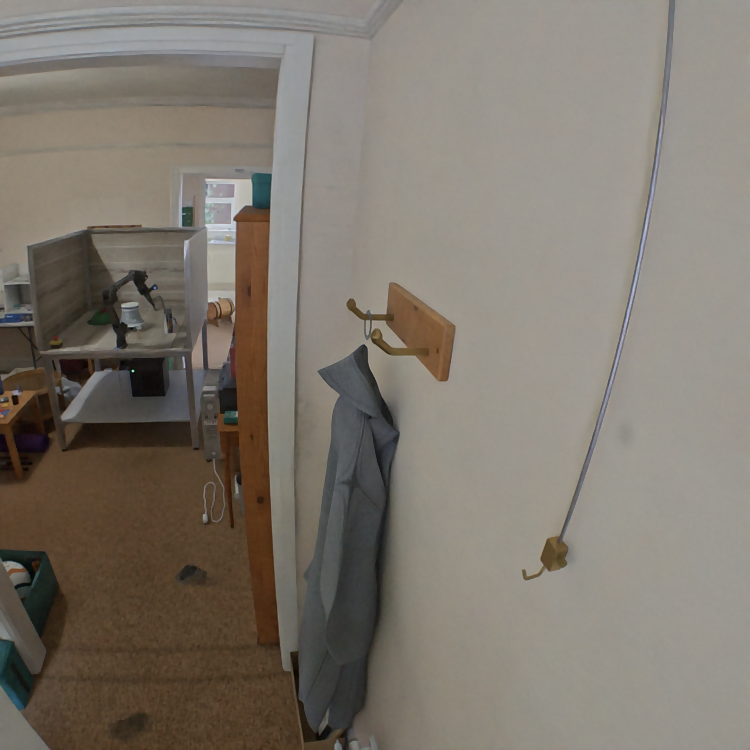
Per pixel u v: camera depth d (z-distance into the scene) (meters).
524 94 0.413
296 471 1.434
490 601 0.506
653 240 0.279
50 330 2.974
